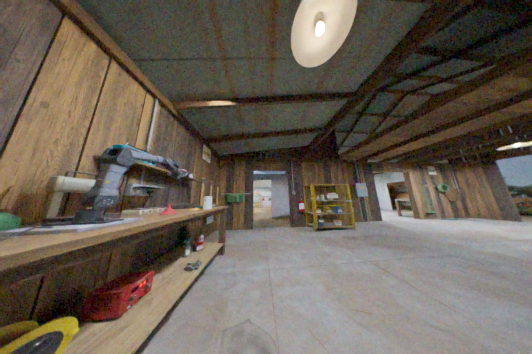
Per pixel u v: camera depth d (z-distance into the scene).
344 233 2.274
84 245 0.302
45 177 0.556
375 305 0.755
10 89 0.479
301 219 2.867
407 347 0.542
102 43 0.738
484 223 2.912
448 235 2.061
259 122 1.997
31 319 0.519
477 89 1.249
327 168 3.215
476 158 3.630
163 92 1.246
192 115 1.608
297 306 0.756
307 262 1.270
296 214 2.878
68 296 0.618
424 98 3.406
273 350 0.539
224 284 0.961
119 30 0.793
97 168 0.733
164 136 1.253
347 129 4.086
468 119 1.783
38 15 0.542
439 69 2.322
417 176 3.825
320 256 1.396
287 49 1.051
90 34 0.697
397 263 1.225
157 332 0.619
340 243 1.782
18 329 0.381
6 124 0.471
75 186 0.557
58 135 0.593
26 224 0.489
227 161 2.965
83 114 0.678
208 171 2.307
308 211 2.925
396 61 1.184
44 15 0.557
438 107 1.506
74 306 0.626
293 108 1.796
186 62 1.023
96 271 0.724
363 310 0.723
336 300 0.796
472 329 0.611
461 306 0.739
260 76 1.243
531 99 1.511
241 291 0.885
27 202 0.512
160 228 0.574
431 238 1.935
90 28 0.679
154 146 1.133
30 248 0.235
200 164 2.004
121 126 0.862
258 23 0.866
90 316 0.545
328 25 0.718
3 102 0.466
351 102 1.769
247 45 0.978
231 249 1.627
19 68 0.498
